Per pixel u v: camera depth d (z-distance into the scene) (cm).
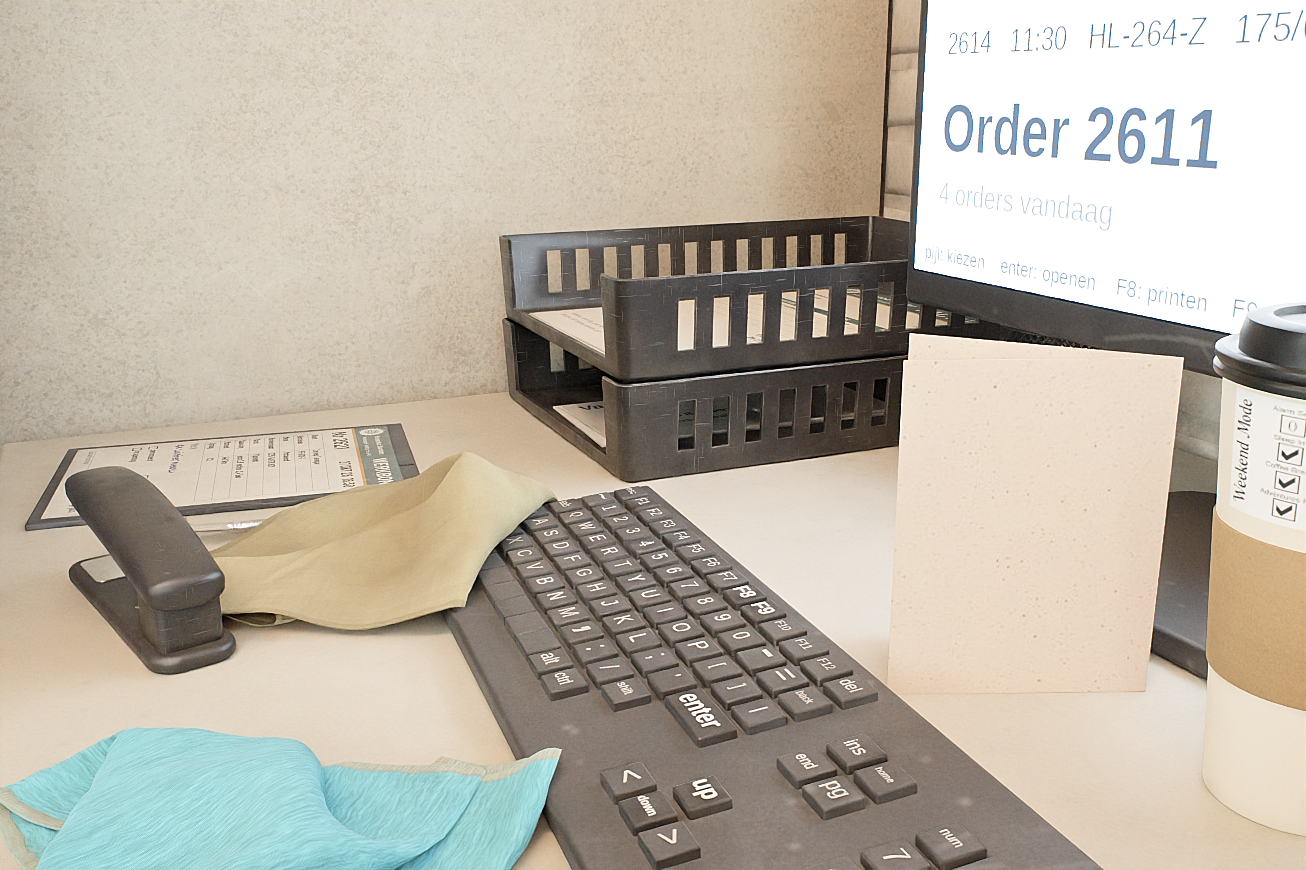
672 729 44.8
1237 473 39.8
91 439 88.1
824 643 50.4
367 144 97.1
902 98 112.1
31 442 87.4
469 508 60.2
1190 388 85.4
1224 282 57.3
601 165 105.2
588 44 102.1
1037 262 68.2
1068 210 65.6
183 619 52.9
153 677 52.4
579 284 107.1
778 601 54.5
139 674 52.7
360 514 69.6
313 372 99.8
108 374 93.7
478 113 99.9
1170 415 47.5
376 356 101.6
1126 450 47.9
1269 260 55.0
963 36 71.4
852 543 67.4
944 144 74.1
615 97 104.2
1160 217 60.2
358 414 94.5
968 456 47.9
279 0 92.0
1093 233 64.2
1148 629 50.0
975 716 48.9
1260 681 40.2
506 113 100.8
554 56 101.2
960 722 48.4
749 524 70.3
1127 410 47.5
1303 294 53.7
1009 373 47.0
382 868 37.1
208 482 76.9
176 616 52.6
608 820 39.8
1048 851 36.7
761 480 78.2
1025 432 47.6
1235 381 38.9
